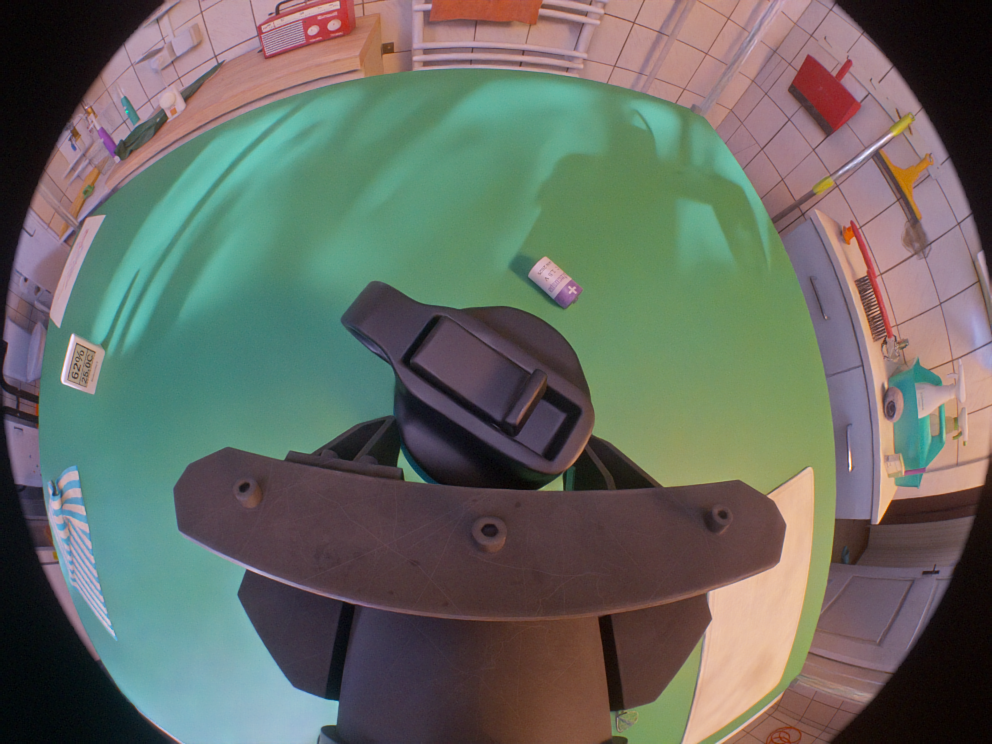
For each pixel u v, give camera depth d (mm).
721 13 370
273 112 345
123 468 199
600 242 342
